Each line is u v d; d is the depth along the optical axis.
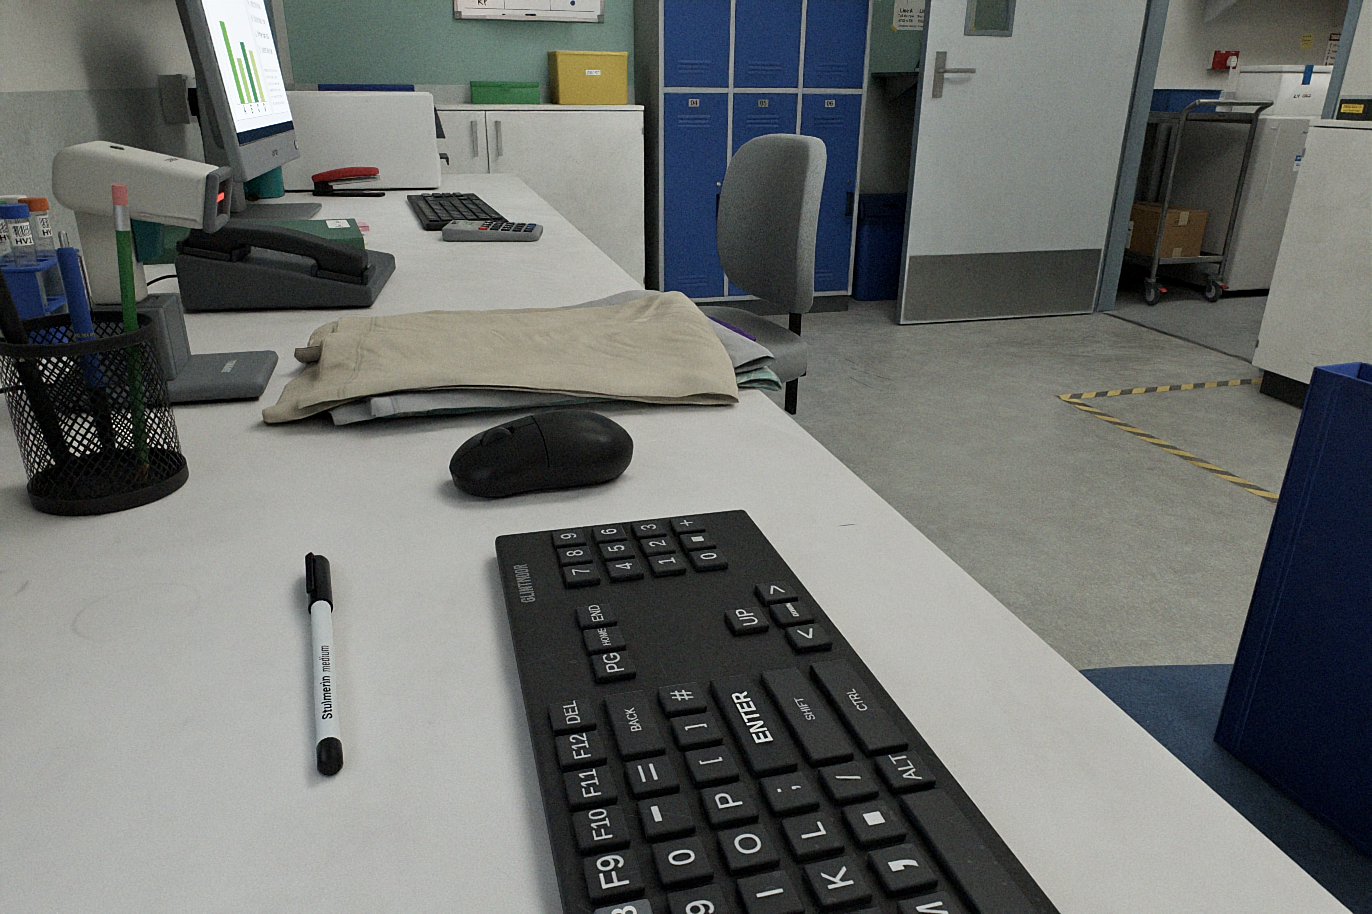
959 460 2.615
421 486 0.566
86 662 0.393
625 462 0.569
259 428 0.657
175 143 1.804
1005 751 0.346
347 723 0.357
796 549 0.494
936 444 2.730
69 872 0.289
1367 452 0.619
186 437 0.640
